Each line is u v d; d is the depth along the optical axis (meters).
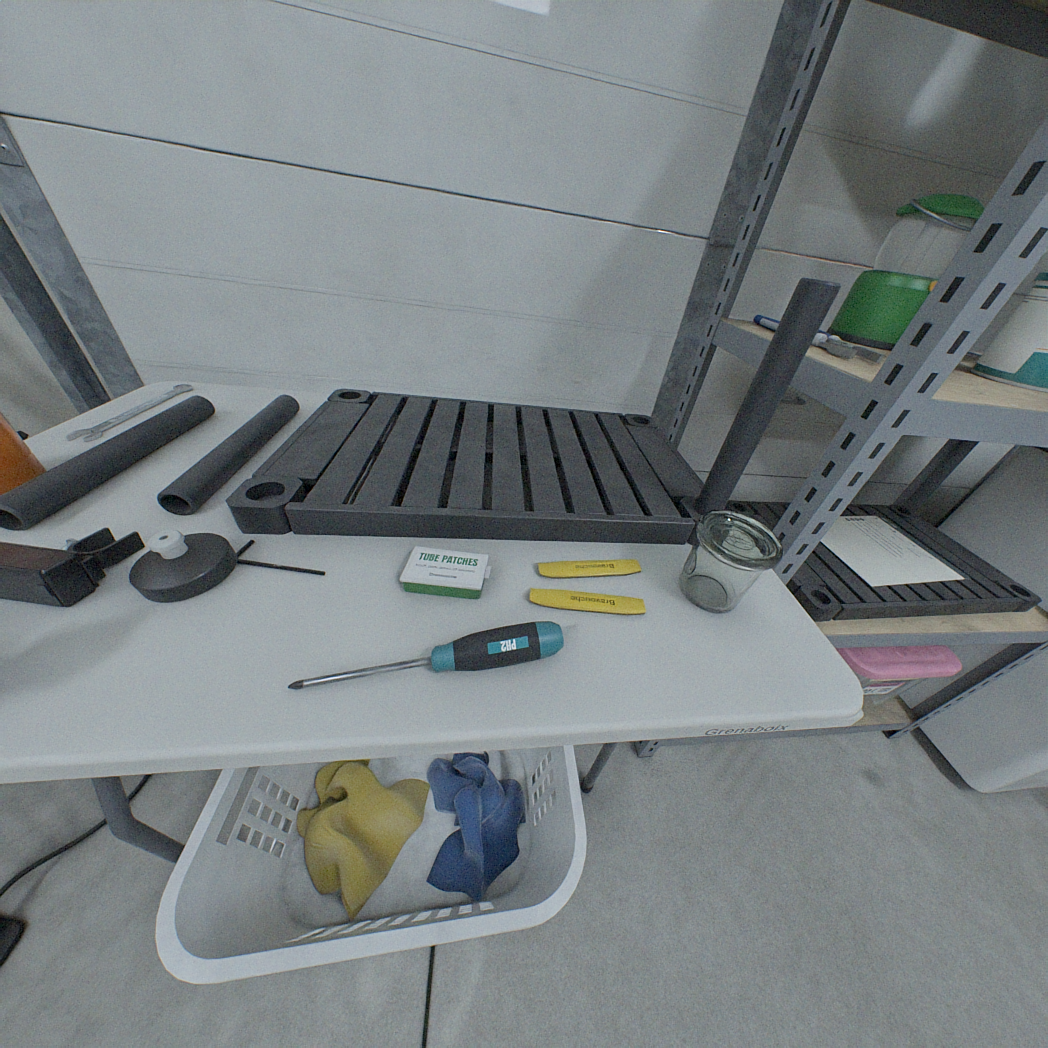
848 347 0.511
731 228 0.718
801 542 0.488
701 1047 0.599
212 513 0.396
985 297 0.317
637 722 0.281
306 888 0.677
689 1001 0.635
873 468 0.423
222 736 0.238
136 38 0.512
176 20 0.507
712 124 0.628
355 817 0.731
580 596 0.364
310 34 0.526
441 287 0.730
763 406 0.368
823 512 0.458
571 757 0.670
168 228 0.635
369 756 0.267
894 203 0.725
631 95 0.597
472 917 0.500
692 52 0.576
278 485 0.399
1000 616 0.756
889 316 0.605
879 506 0.993
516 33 0.545
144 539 0.356
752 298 0.804
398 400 0.608
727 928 0.711
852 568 0.758
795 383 0.498
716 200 0.692
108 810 0.488
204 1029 0.553
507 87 0.577
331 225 0.655
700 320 0.818
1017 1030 0.658
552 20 0.542
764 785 0.917
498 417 0.607
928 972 0.700
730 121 0.628
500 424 0.587
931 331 0.344
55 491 0.360
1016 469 0.879
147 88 0.540
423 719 0.262
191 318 0.717
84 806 0.726
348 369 0.804
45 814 0.711
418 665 0.283
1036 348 0.481
